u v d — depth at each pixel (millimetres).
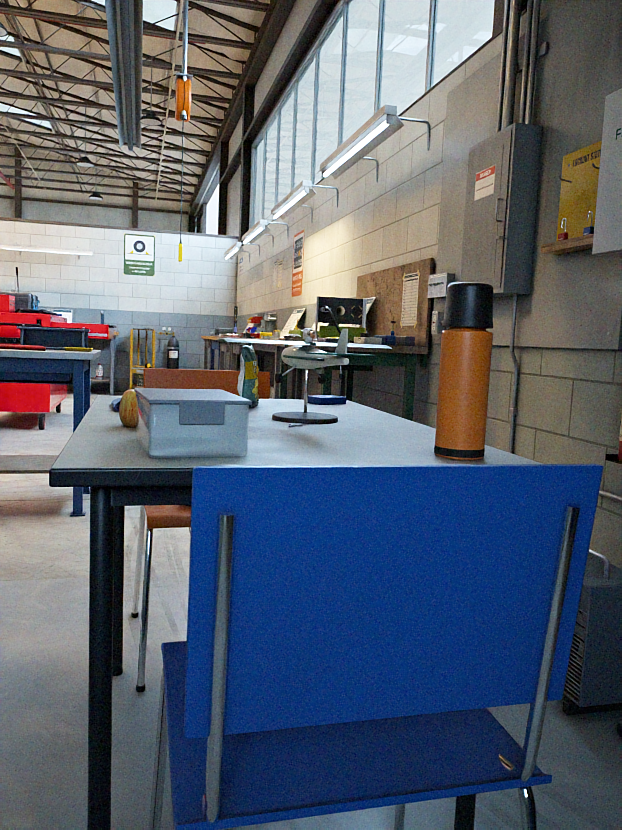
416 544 636
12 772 1396
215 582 594
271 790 714
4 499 3591
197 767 744
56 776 1389
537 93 2570
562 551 673
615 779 1459
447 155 3318
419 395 3649
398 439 1213
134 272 10129
